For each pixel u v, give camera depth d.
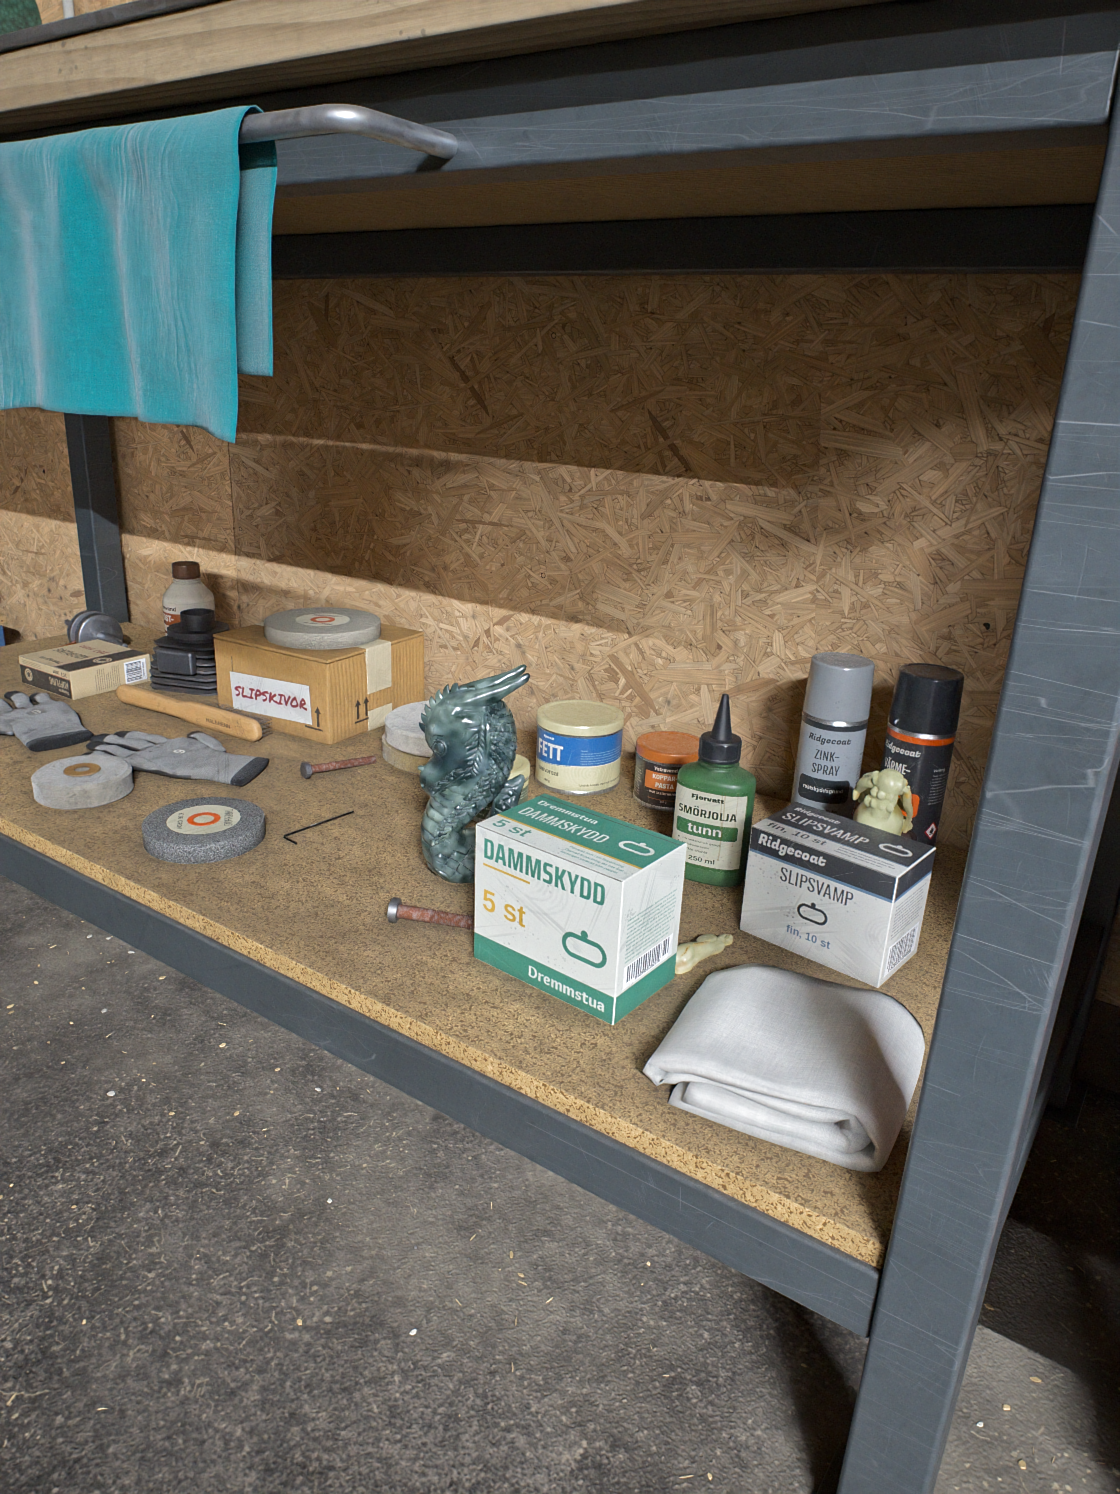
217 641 1.331
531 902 0.780
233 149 0.508
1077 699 0.435
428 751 1.175
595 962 0.754
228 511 1.628
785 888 0.857
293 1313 0.790
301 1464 0.681
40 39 0.631
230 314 0.540
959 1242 0.537
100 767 1.112
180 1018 1.135
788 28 0.432
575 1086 0.694
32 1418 0.702
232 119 0.508
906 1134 0.663
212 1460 0.681
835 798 1.021
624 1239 0.873
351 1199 0.901
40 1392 0.720
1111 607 0.418
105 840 1.008
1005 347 0.954
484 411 1.302
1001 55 0.392
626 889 0.724
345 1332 0.777
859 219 0.930
